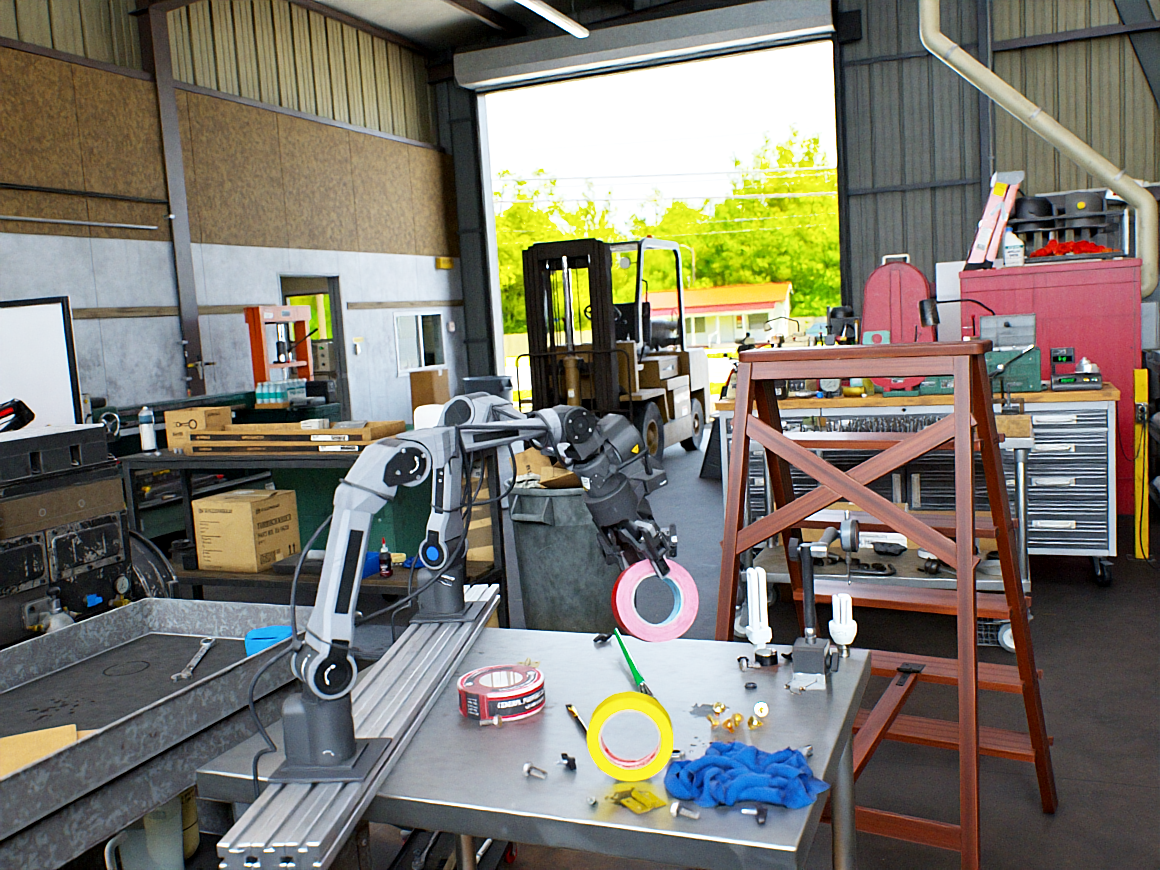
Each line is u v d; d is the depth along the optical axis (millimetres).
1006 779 3159
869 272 11737
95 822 1416
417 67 13104
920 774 3228
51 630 3147
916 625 4680
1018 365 5133
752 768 1334
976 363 2308
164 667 1871
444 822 1343
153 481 7048
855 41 11483
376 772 1378
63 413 5663
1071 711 3630
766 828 1219
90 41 8404
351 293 11350
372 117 12148
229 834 1203
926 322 5381
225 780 1473
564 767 1419
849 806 1797
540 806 1311
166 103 8844
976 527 2510
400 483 1369
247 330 9784
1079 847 2752
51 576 3274
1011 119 11012
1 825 1255
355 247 11414
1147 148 10584
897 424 4487
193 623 2055
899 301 6709
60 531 3307
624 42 11769
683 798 1299
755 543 2459
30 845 1322
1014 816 2935
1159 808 2928
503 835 1312
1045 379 6330
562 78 12519
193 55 9483
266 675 1705
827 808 2283
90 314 8092
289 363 9691
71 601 3348
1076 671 4002
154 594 3605
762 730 1500
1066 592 5034
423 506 5835
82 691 1769
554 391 9288
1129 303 6112
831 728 1492
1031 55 10864
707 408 11203
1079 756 3281
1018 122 10989
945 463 5278
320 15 11253
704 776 1313
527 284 9146
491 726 1579
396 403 12149
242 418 8511
